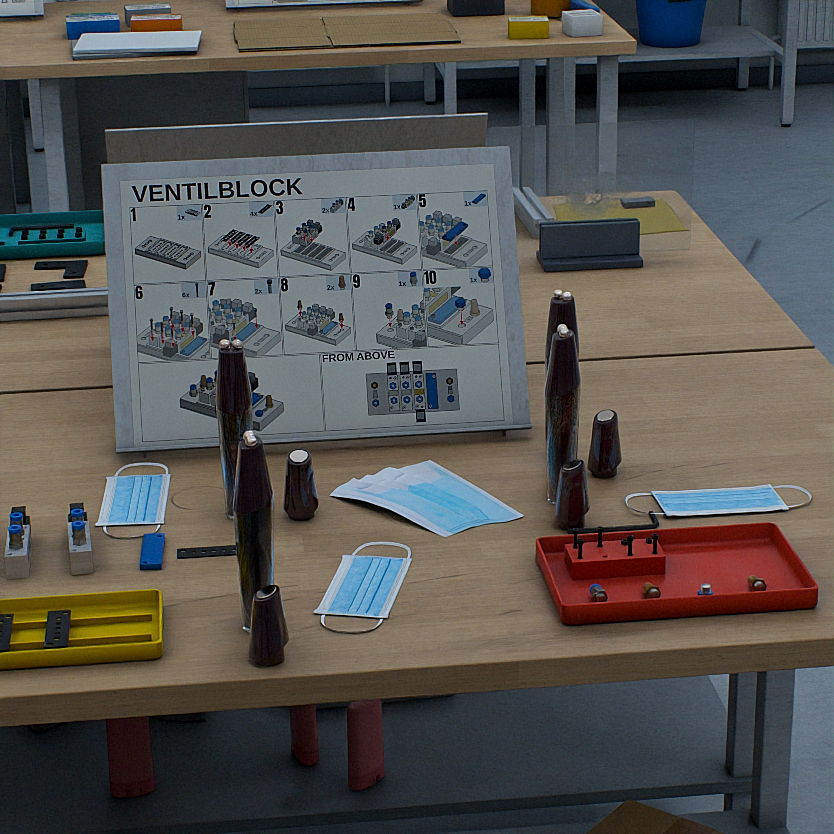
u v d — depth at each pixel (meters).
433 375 2.287
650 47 7.371
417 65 7.732
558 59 5.062
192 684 1.776
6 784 2.837
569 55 4.378
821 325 5.257
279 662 1.804
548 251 2.873
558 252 2.875
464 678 1.805
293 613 1.896
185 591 1.943
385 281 2.295
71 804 2.787
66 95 4.955
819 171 6.687
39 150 7.118
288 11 4.778
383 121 2.472
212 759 2.890
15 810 2.775
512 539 2.039
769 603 1.876
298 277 2.286
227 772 2.856
